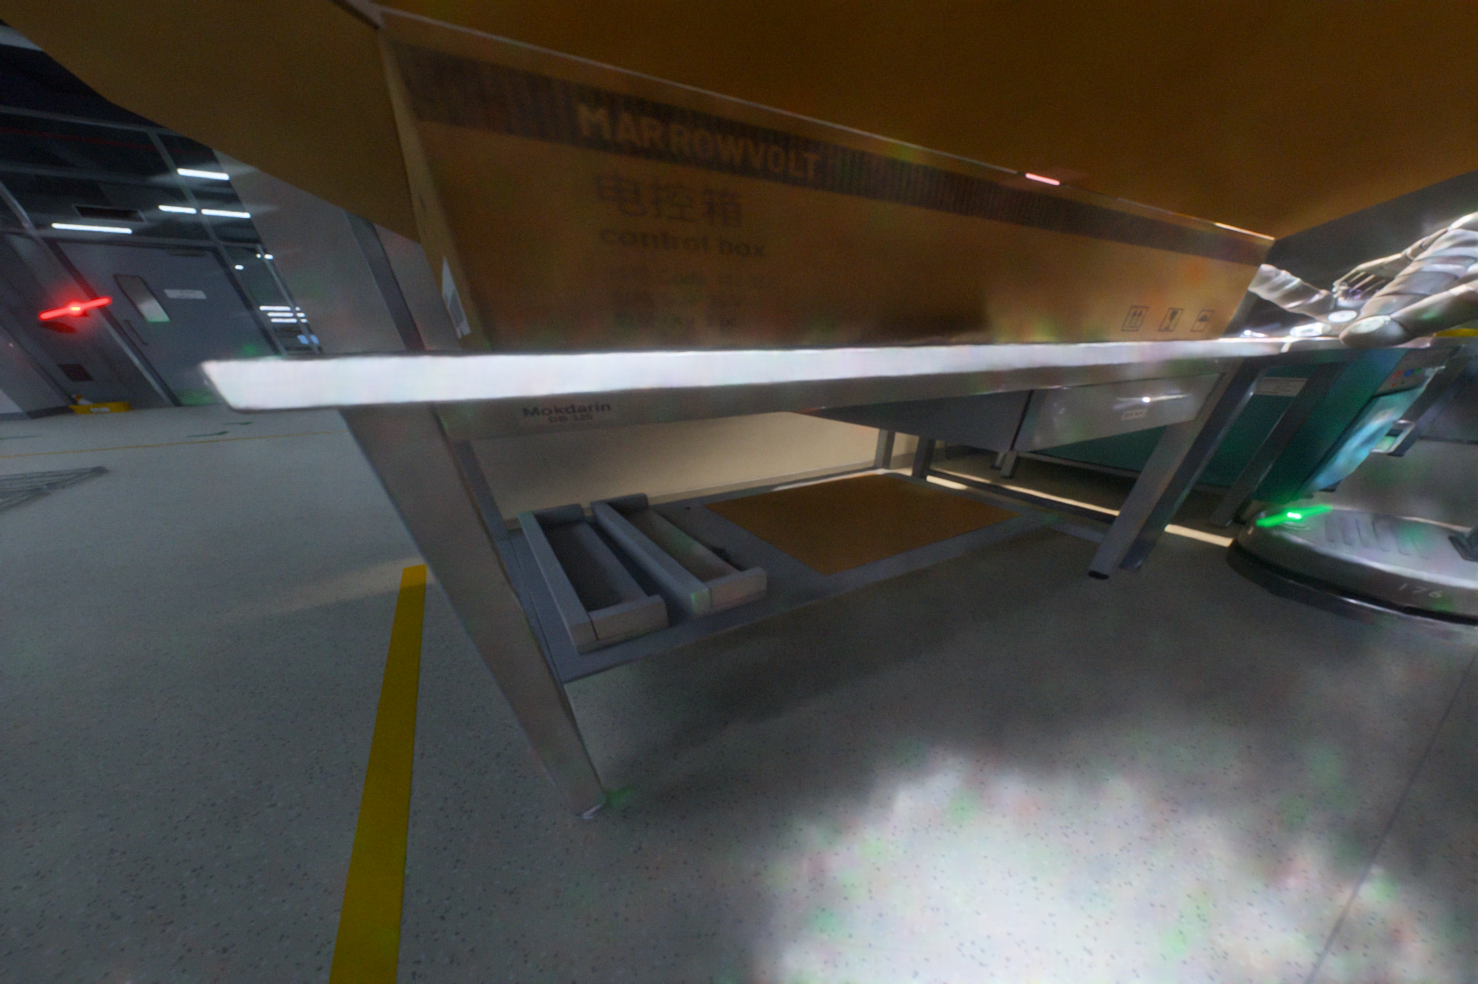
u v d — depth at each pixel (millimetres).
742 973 408
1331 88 340
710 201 286
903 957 417
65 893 474
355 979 407
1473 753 615
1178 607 957
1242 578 1070
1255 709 692
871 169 325
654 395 313
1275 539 958
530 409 280
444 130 217
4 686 769
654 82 244
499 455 1208
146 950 428
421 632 902
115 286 4003
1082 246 471
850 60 251
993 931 435
